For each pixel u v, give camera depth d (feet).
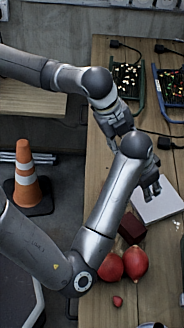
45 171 7.701
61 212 7.099
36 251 2.397
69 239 6.748
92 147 4.314
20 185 6.696
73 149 7.895
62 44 6.016
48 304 5.989
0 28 5.840
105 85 2.771
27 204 7.016
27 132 7.507
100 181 4.009
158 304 3.207
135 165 2.752
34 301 5.161
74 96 6.793
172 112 4.788
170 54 5.614
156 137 4.484
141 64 5.197
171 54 5.616
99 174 4.069
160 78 5.153
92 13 5.614
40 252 2.412
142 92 4.810
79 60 6.228
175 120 4.521
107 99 2.904
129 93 4.735
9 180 7.408
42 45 6.040
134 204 3.776
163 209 3.760
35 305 5.128
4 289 5.240
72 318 3.460
